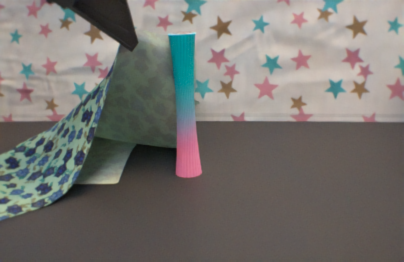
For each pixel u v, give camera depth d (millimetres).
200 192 453
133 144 605
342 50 647
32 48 719
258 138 612
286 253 338
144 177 496
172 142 552
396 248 330
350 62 649
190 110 477
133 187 471
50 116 746
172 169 516
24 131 694
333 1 630
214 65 682
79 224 395
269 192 445
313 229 370
